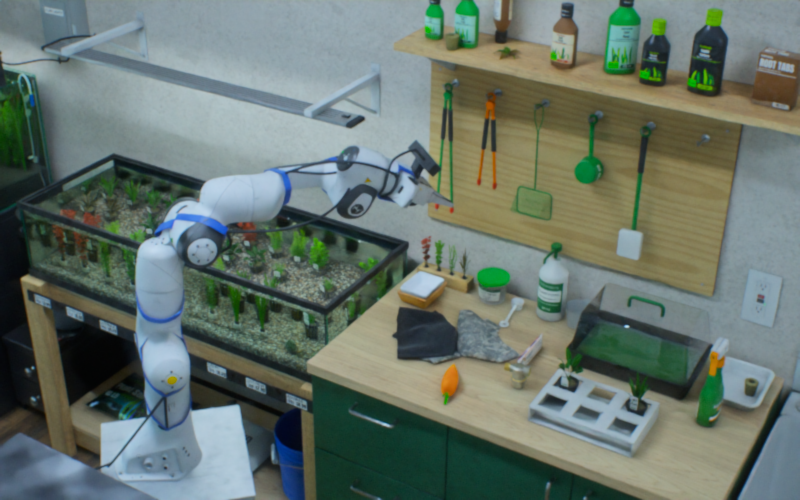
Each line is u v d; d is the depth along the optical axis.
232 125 3.562
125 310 3.456
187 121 3.663
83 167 4.048
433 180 3.208
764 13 2.529
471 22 2.781
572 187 2.972
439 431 2.793
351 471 3.039
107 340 4.117
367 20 3.114
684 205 2.820
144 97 3.722
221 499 2.740
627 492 2.530
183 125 3.680
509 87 2.945
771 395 2.807
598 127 2.856
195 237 2.487
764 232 2.754
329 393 2.951
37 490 1.128
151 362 2.611
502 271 3.188
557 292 3.046
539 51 2.804
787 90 2.450
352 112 3.281
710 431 2.680
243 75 3.446
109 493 1.125
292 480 3.522
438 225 3.289
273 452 3.551
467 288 3.218
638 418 2.648
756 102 2.502
